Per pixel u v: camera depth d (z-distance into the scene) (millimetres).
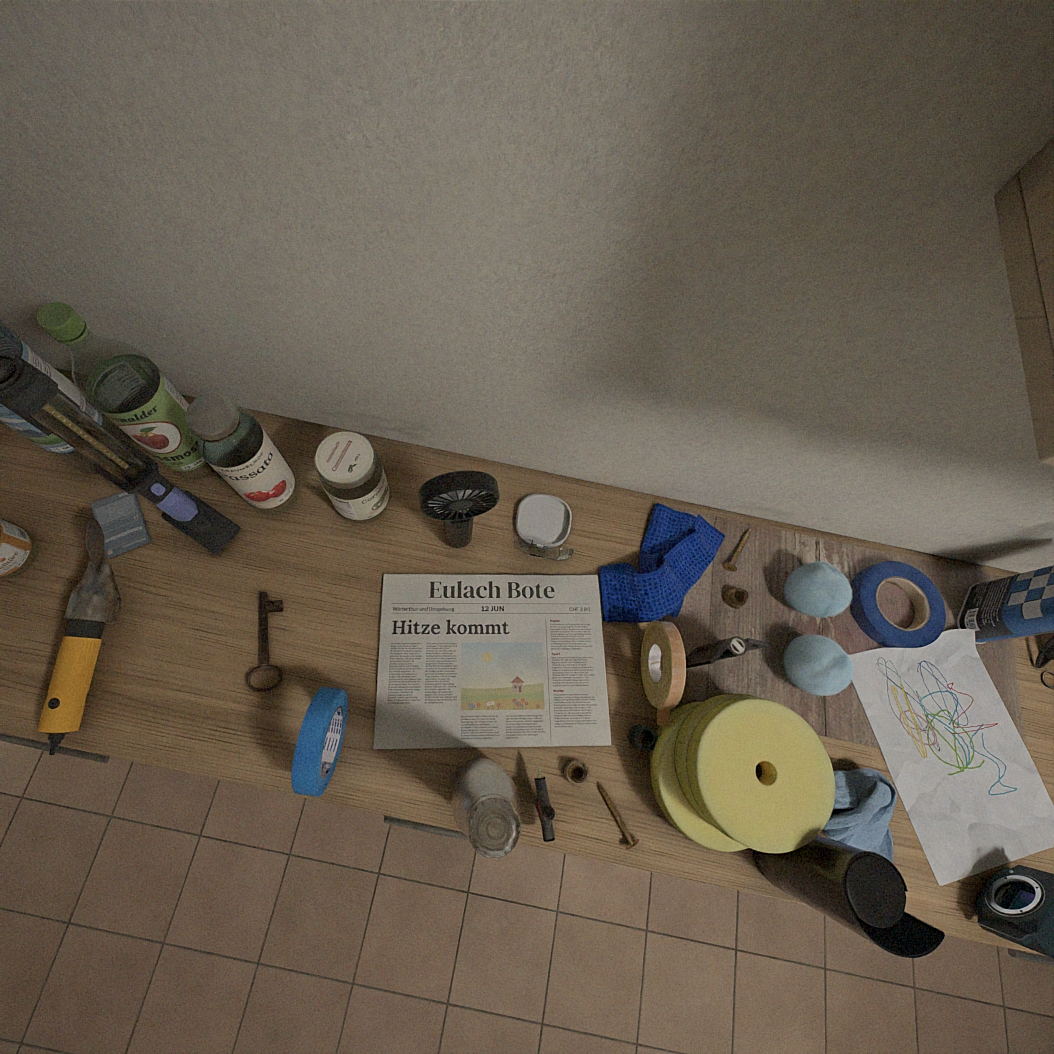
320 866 1390
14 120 423
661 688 642
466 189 402
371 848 1411
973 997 1395
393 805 645
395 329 569
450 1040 1290
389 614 714
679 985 1359
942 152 318
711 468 705
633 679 715
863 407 538
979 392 489
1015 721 729
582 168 369
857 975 1394
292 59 341
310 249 488
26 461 756
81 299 632
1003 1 255
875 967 1402
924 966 1410
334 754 635
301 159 406
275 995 1295
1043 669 759
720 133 332
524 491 794
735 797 562
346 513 721
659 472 743
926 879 659
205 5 323
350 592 727
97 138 424
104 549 718
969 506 668
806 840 554
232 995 1289
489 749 673
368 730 671
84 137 425
